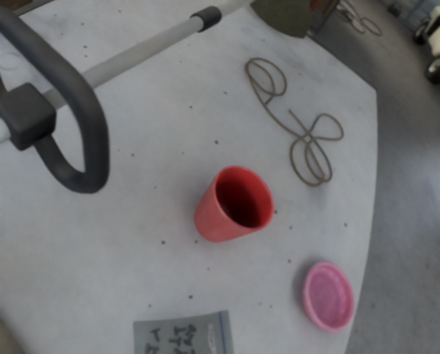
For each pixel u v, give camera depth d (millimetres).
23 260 419
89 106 259
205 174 541
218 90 680
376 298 1130
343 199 546
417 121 2186
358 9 3746
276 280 432
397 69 2778
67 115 578
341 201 542
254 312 400
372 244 1322
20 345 351
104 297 401
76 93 258
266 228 489
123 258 437
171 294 411
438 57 2729
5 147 522
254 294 417
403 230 1398
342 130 671
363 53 2748
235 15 921
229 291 418
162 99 635
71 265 423
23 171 501
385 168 1701
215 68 727
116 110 600
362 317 1071
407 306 1099
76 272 418
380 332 1020
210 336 372
